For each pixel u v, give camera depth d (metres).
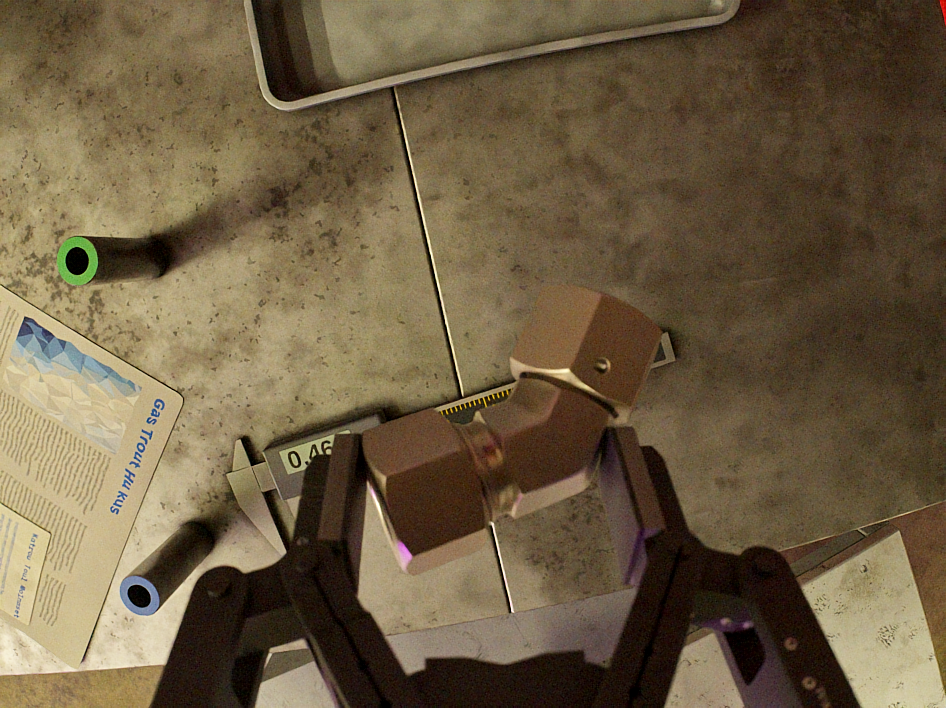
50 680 1.378
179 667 0.117
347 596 0.133
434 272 0.349
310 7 0.327
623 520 0.163
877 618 0.522
